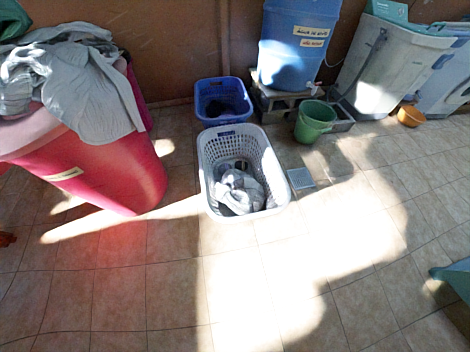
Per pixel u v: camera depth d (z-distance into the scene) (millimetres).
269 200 853
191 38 1062
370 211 886
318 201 935
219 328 599
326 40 808
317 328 582
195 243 809
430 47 743
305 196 955
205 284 704
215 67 1277
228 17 982
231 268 742
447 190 939
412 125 1316
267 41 896
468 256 680
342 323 583
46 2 655
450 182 981
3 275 643
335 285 680
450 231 767
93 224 852
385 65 922
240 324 608
